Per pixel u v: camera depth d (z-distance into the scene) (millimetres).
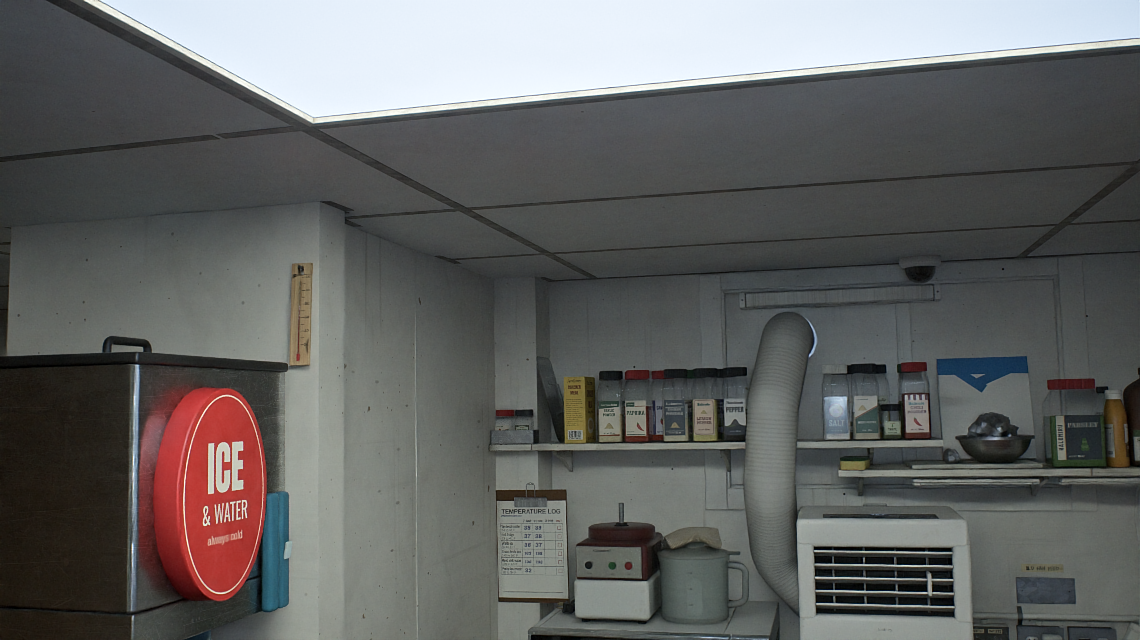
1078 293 2710
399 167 1613
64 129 1351
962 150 1546
